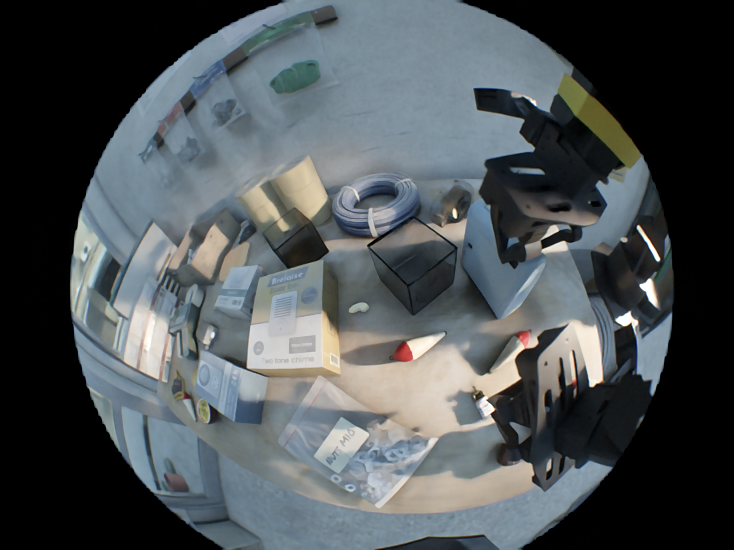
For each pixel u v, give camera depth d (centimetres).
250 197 33.9
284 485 17.9
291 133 34.6
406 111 30.4
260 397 25.7
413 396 23.1
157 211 45.0
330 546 37.8
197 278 42.6
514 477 12.3
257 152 37.6
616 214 30.3
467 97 24.4
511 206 8.4
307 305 26.6
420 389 23.3
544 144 7.5
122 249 43.4
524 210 7.8
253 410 23.6
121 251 43.6
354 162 42.8
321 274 28.6
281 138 35.4
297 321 25.8
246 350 31.8
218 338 34.9
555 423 6.6
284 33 8.4
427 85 23.9
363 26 11.2
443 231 34.6
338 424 20.9
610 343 31.5
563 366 7.6
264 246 45.1
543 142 7.5
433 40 13.1
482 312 26.1
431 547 7.5
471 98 24.3
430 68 20.0
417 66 20.0
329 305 28.6
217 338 34.9
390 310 29.7
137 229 49.3
